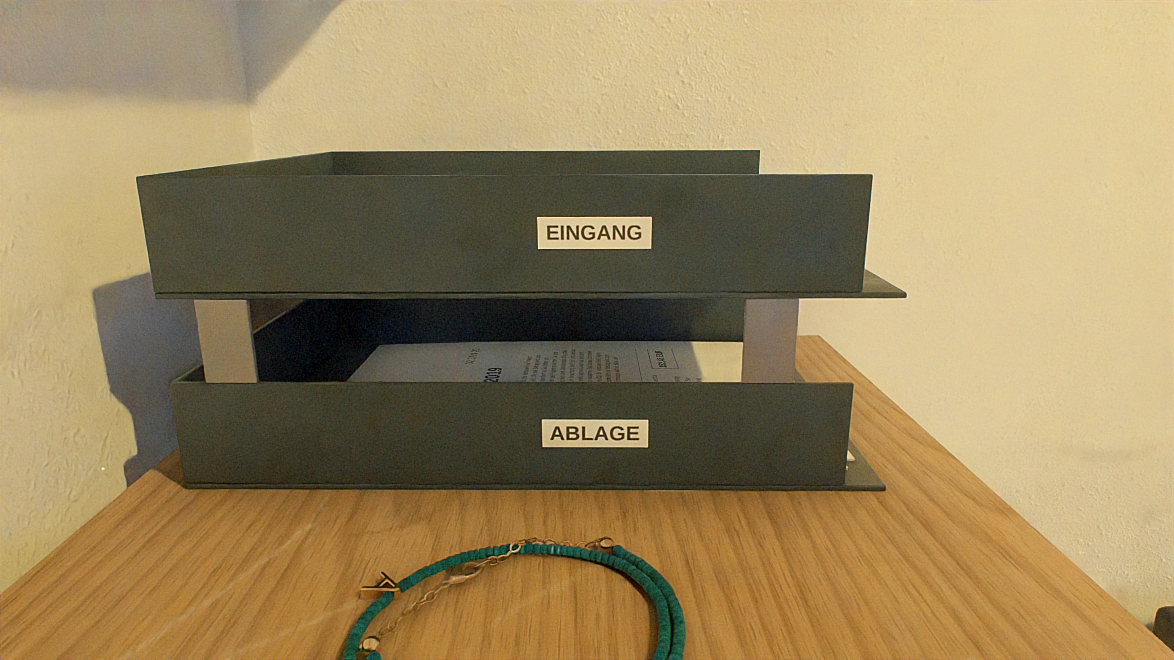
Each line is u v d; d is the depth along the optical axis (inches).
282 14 22.94
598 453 14.51
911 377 26.45
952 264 25.42
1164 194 24.95
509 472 14.64
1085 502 27.88
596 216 13.32
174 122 19.21
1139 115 24.26
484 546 12.83
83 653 10.31
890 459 16.01
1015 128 24.29
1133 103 24.16
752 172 22.61
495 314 23.87
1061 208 25.00
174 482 15.13
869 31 23.42
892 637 10.55
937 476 15.25
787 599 11.39
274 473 14.71
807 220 13.29
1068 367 26.47
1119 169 24.70
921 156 24.46
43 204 14.45
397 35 23.17
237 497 14.52
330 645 10.44
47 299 14.54
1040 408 26.86
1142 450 27.37
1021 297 25.77
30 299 14.08
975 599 11.37
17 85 13.81
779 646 10.38
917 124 24.19
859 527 13.37
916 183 24.68
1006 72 23.83
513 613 11.10
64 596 11.54
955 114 24.13
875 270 25.42
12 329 13.63
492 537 13.10
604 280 13.62
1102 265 25.53
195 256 13.61
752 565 12.26
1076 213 25.05
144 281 17.81
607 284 13.64
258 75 23.38
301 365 20.29
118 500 14.43
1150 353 26.40
